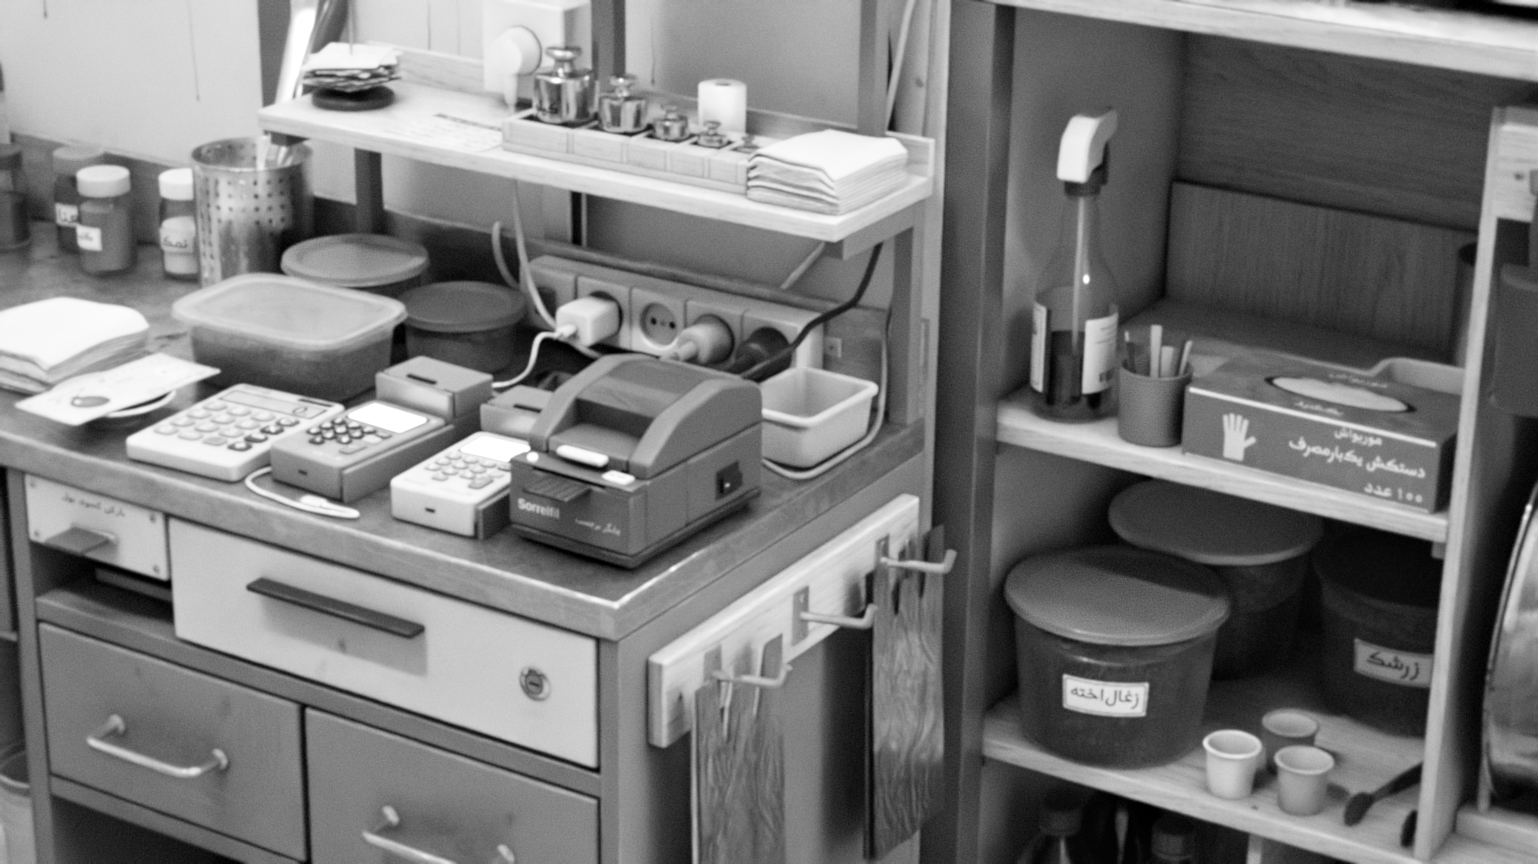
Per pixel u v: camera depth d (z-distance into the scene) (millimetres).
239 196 2592
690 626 2155
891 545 2373
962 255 2411
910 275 2348
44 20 2894
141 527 2304
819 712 2359
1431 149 2643
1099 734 2530
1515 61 2114
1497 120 2182
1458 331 2551
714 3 2467
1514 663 2320
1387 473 2324
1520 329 2156
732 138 2343
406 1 2643
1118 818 2751
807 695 2336
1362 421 2335
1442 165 2642
